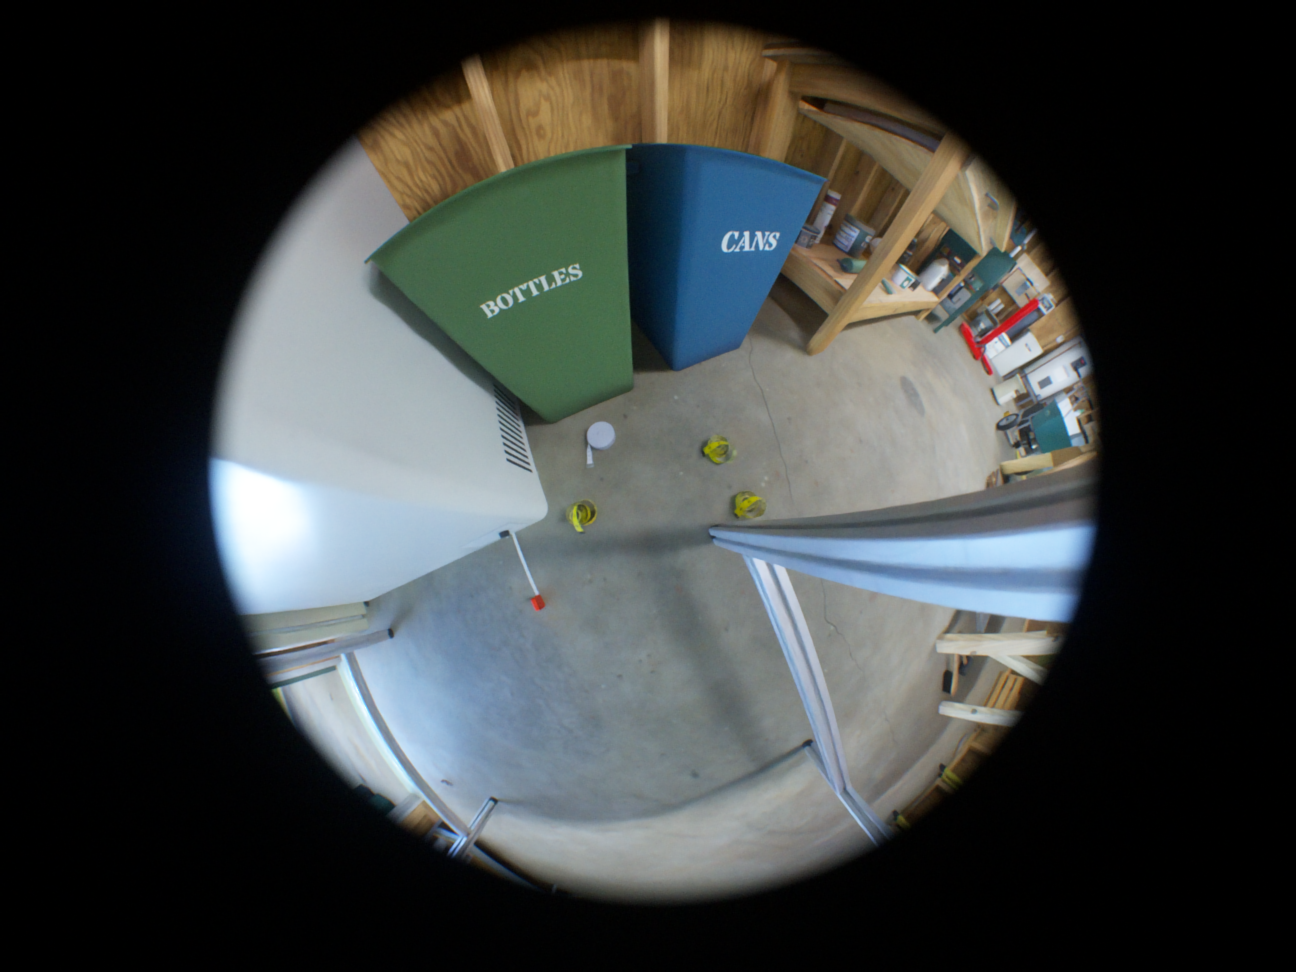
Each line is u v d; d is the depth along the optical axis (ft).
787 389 1.973
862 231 1.345
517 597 1.460
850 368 2.099
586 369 1.422
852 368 2.101
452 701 1.032
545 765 0.884
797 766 0.810
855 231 1.410
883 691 0.999
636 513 1.664
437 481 0.594
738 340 1.933
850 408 1.933
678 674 1.298
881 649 1.191
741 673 1.280
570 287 0.815
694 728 1.116
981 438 1.891
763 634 1.376
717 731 1.093
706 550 1.584
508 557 1.551
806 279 1.638
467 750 0.793
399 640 1.167
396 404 0.466
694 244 0.817
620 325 1.178
